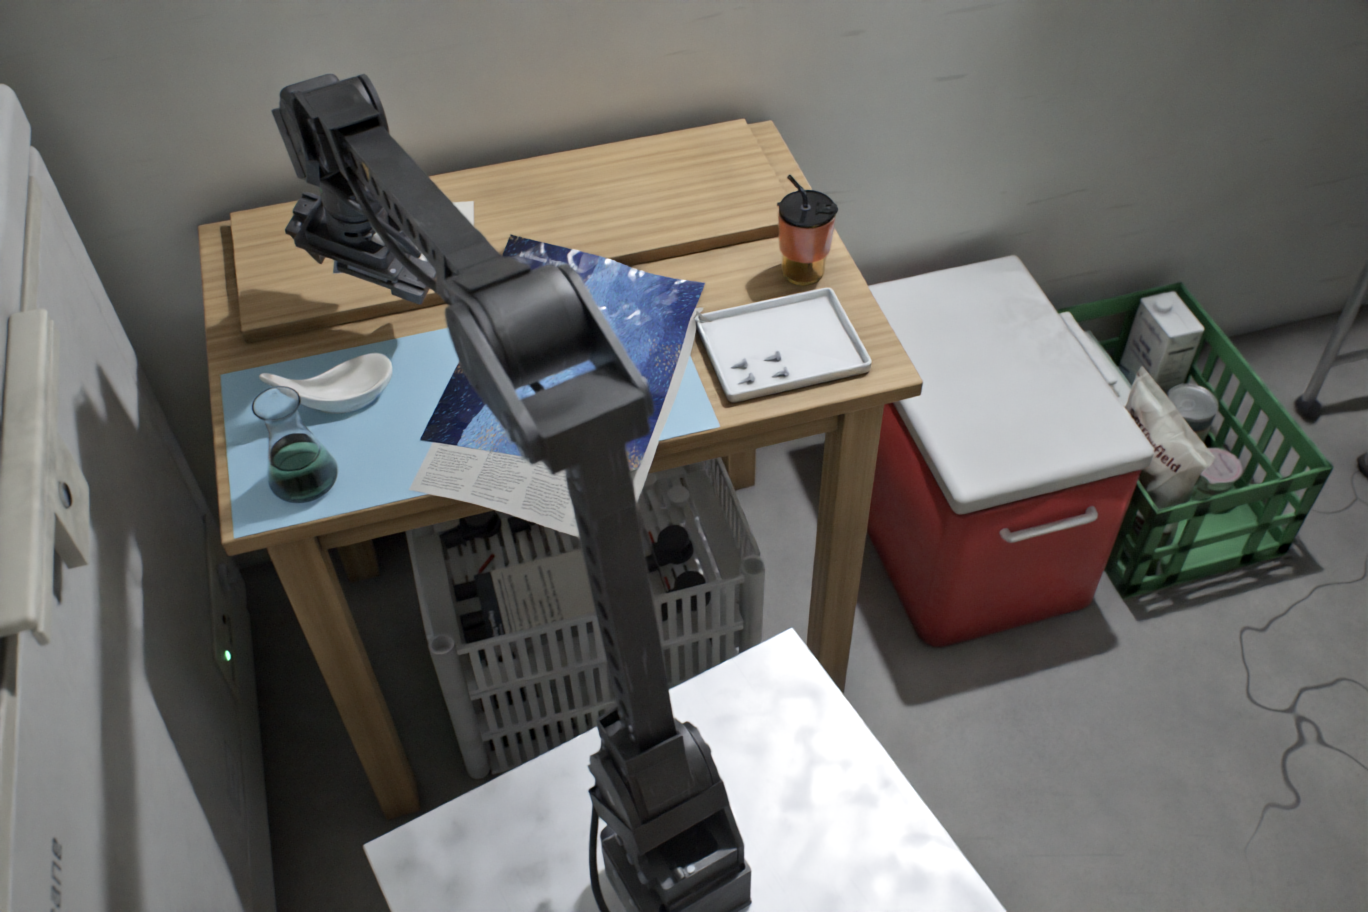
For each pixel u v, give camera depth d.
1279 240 2.077
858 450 1.377
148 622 1.269
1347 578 1.894
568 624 1.491
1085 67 1.693
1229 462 1.944
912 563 1.775
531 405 0.794
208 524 1.650
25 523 0.905
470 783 1.682
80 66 1.299
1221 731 1.731
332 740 1.723
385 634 1.832
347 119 1.045
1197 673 1.790
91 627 1.086
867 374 1.300
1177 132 1.830
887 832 1.162
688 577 1.595
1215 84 1.784
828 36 1.539
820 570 1.564
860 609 1.860
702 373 1.301
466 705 1.556
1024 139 1.753
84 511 1.038
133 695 1.160
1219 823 1.645
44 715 0.930
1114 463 1.602
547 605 1.589
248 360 1.314
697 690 1.258
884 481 1.811
